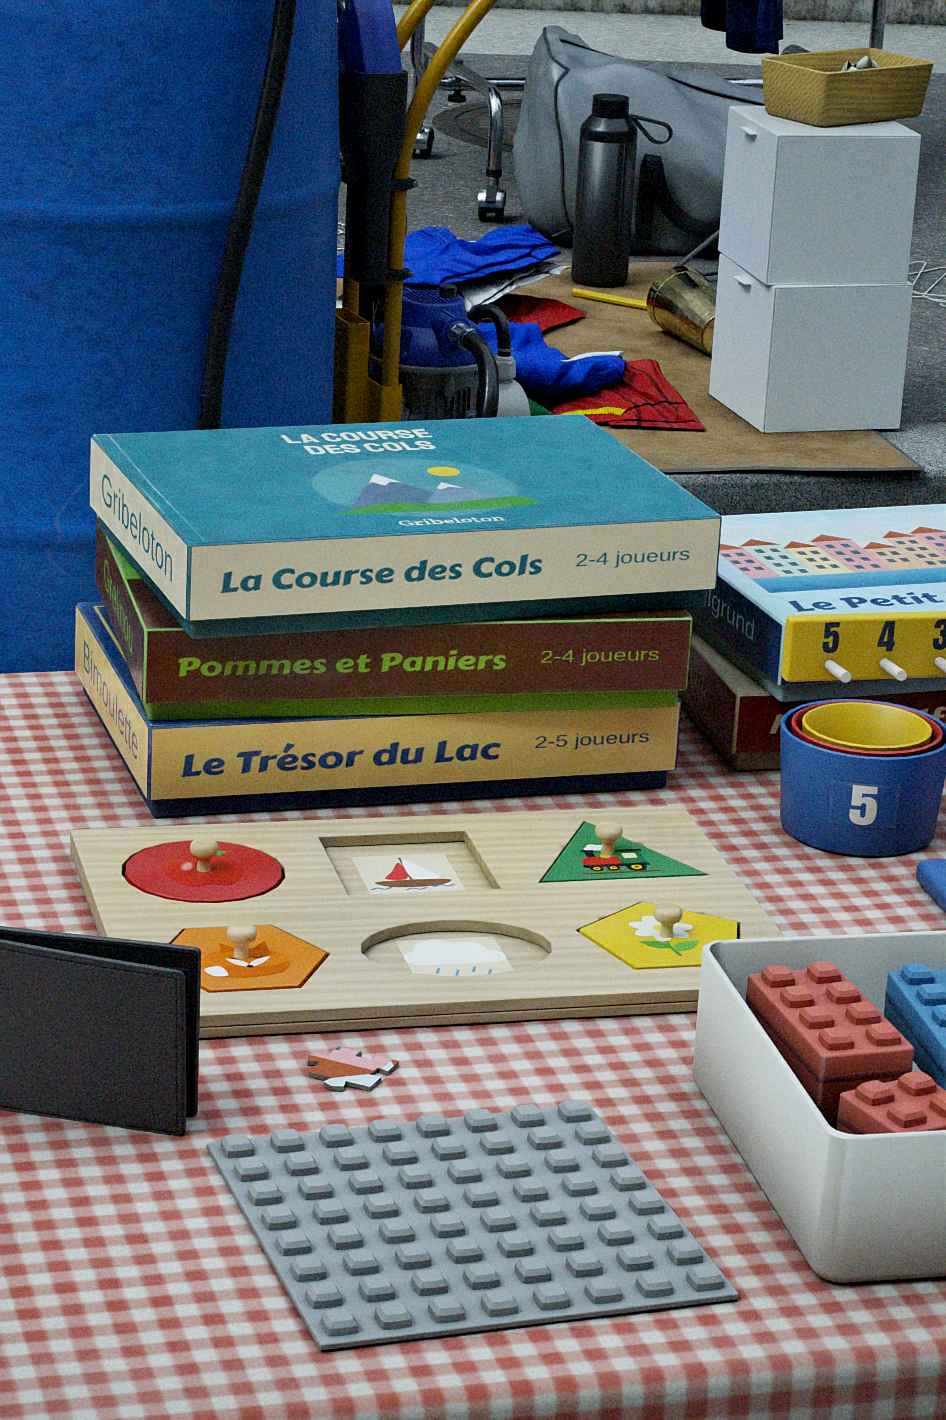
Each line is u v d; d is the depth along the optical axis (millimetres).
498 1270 1314
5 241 3416
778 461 4650
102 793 1751
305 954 1552
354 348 3803
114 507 1787
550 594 1730
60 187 3395
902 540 1925
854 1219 1312
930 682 1824
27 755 1795
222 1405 1222
